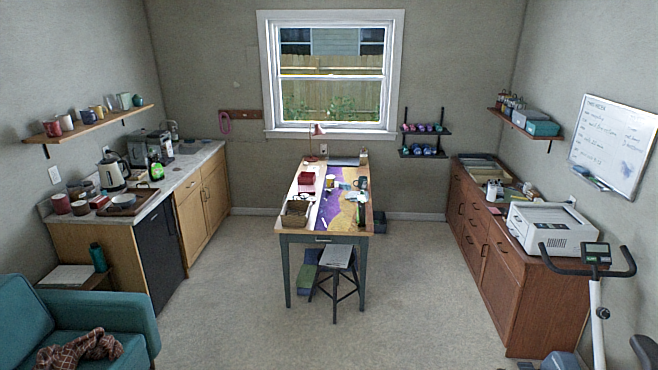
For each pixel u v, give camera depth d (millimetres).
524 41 3222
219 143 3791
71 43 2558
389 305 2877
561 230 2092
